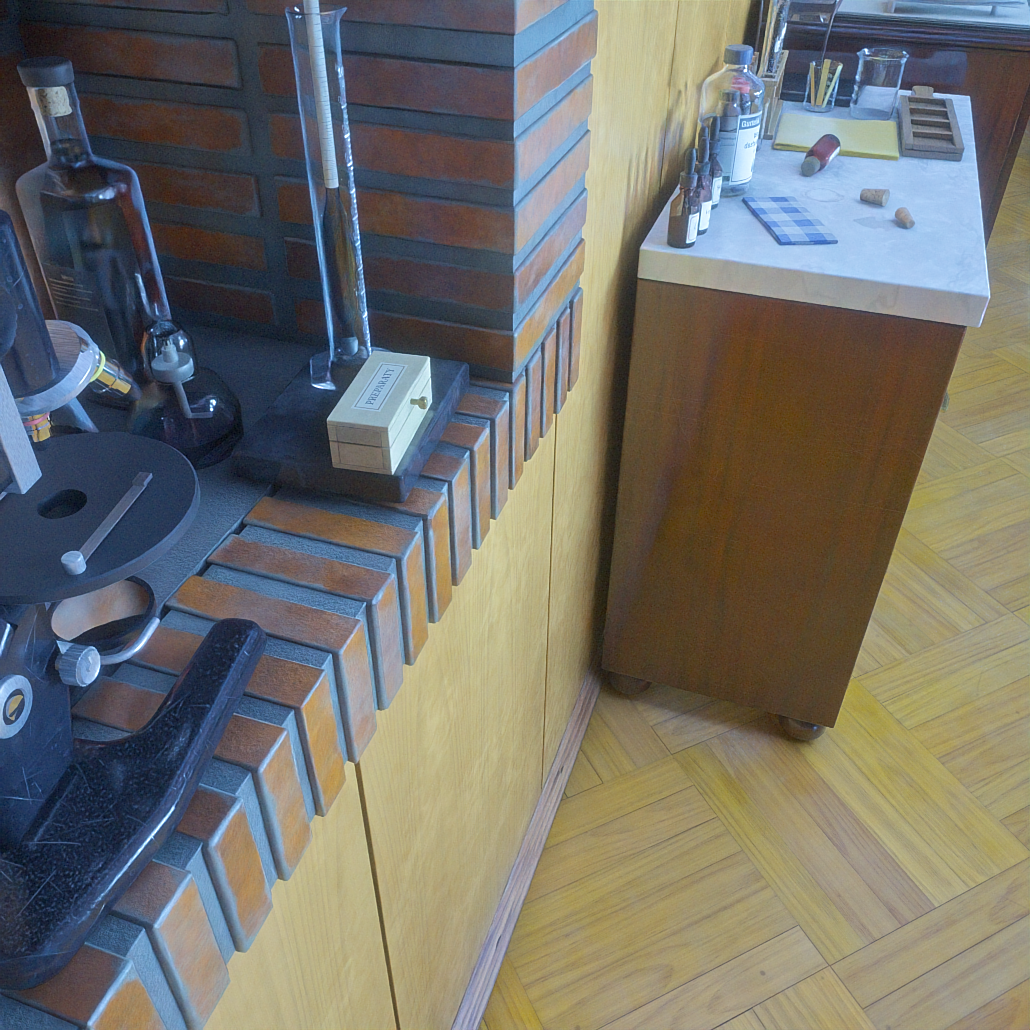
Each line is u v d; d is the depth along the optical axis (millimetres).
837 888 1381
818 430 1217
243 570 599
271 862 527
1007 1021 1236
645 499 1374
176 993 451
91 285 669
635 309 1203
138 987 411
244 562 604
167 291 837
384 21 634
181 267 820
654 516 1387
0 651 388
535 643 1169
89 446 469
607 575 1617
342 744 590
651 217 1309
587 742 1585
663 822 1466
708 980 1277
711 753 1569
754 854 1424
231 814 462
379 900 794
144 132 747
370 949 793
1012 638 1776
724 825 1463
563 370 909
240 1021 577
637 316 1207
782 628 1431
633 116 1074
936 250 1147
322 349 759
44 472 452
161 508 431
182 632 554
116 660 450
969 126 1537
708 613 1463
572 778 1529
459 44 631
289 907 611
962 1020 1237
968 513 2071
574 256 866
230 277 809
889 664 1724
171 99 727
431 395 693
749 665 1498
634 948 1311
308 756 538
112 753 458
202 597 577
